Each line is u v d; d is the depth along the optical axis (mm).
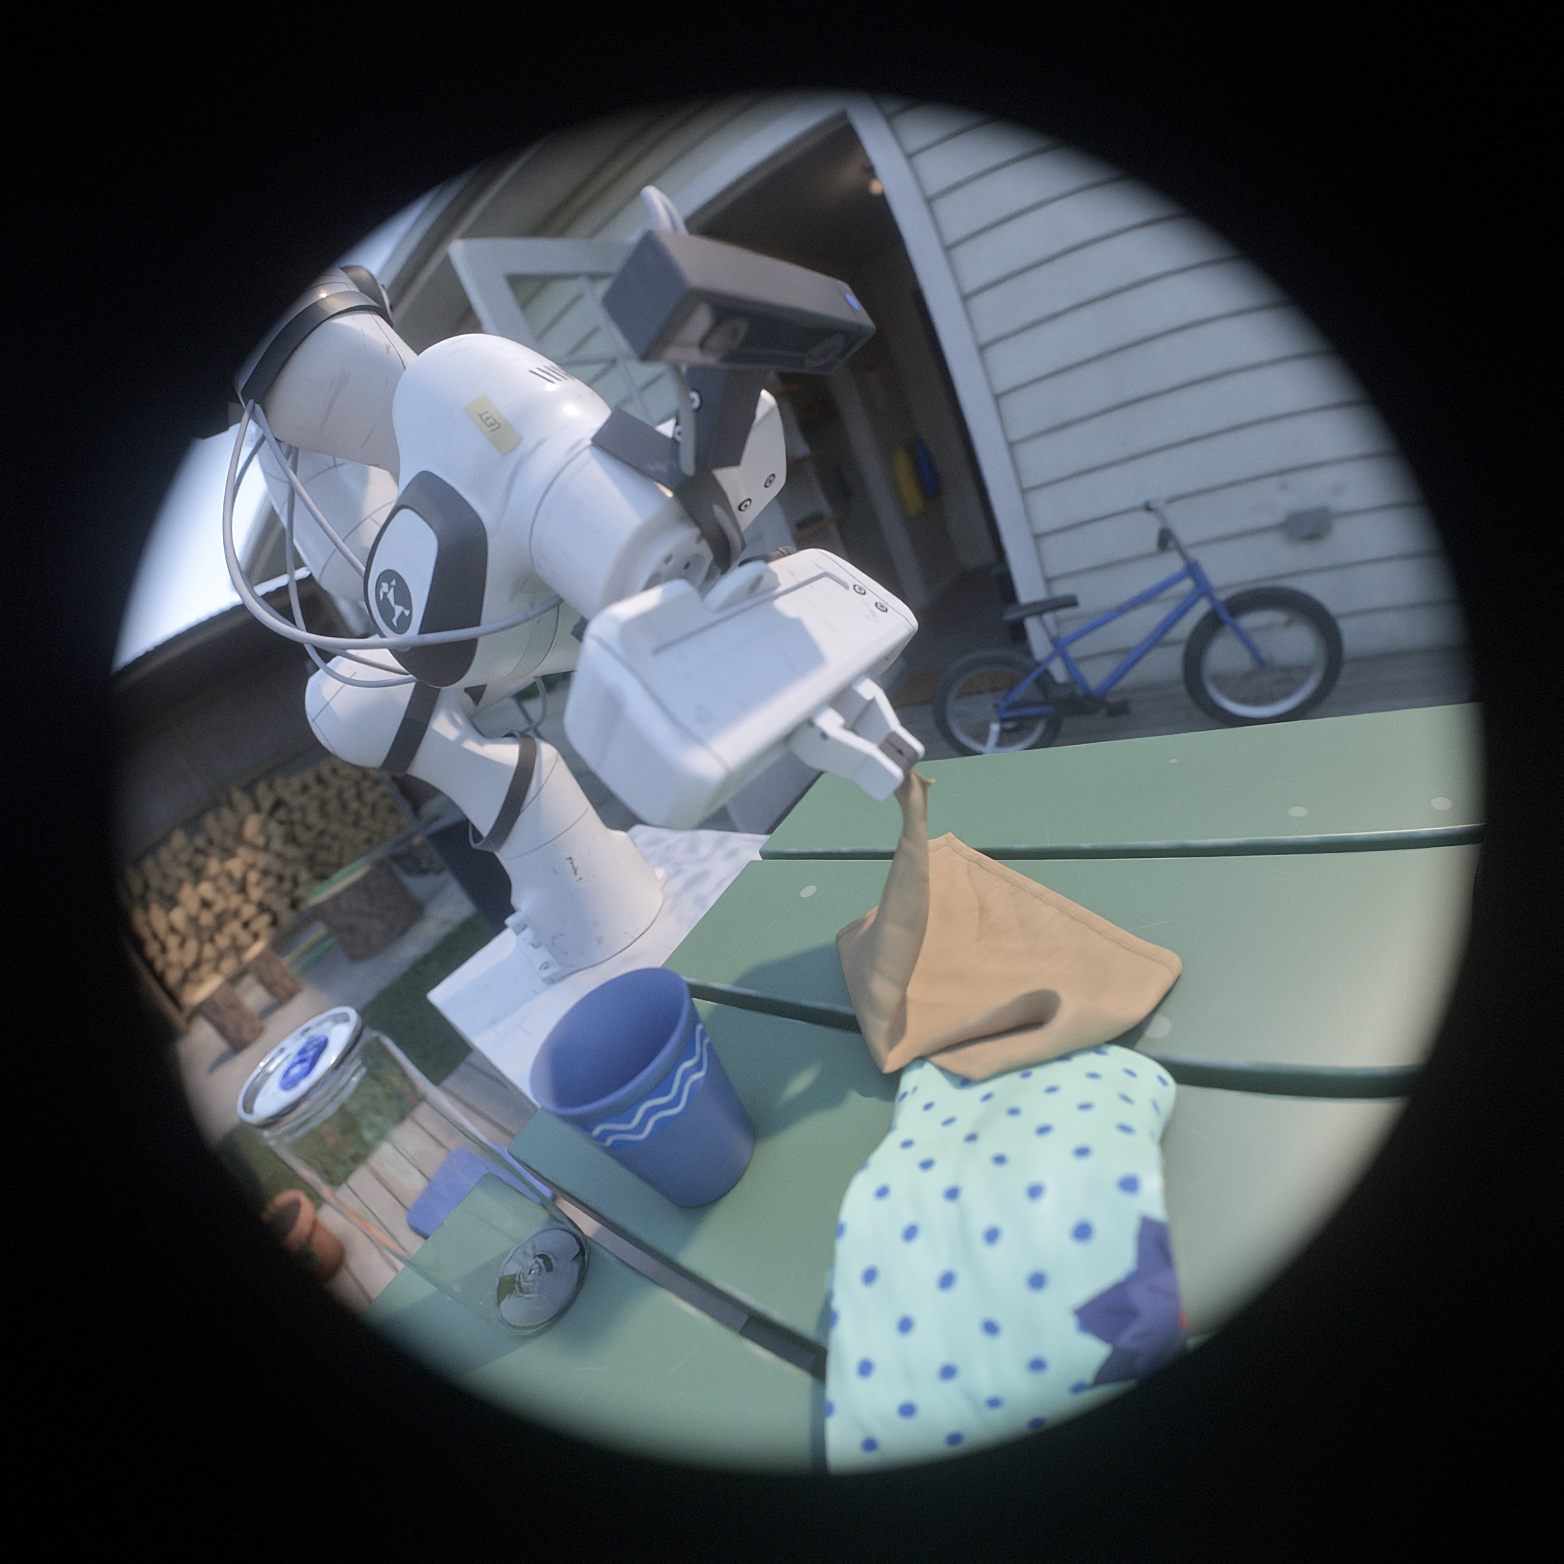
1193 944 273
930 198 1509
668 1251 244
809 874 467
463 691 540
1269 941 255
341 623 3819
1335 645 1328
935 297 1644
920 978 324
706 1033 259
